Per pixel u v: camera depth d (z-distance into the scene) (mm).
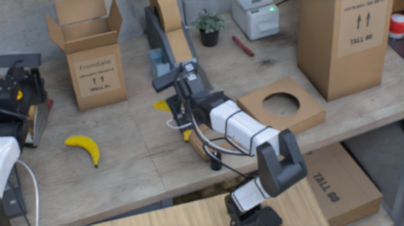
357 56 2011
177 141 2000
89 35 2154
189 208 1751
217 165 1877
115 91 2127
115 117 2105
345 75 2044
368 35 1971
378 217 2551
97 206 1816
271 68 2249
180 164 1923
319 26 1984
